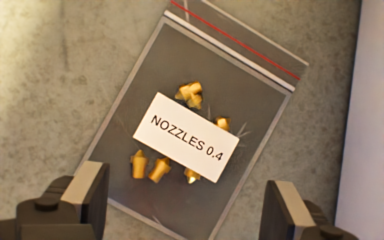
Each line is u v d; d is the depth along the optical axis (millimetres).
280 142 278
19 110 257
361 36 272
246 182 276
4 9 254
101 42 262
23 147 258
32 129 258
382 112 244
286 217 137
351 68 283
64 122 260
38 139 259
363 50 268
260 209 278
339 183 284
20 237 100
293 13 277
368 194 248
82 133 262
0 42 254
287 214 139
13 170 258
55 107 260
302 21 277
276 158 278
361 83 266
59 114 260
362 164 257
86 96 262
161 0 266
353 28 282
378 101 249
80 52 260
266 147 277
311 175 282
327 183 283
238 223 276
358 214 255
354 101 271
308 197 282
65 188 152
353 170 264
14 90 256
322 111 281
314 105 280
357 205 257
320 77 280
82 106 262
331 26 280
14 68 256
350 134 271
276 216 148
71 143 261
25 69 257
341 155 284
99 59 262
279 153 278
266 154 277
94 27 261
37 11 256
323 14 279
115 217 266
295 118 279
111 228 266
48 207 121
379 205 238
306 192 281
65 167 261
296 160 280
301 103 279
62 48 259
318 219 150
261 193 278
